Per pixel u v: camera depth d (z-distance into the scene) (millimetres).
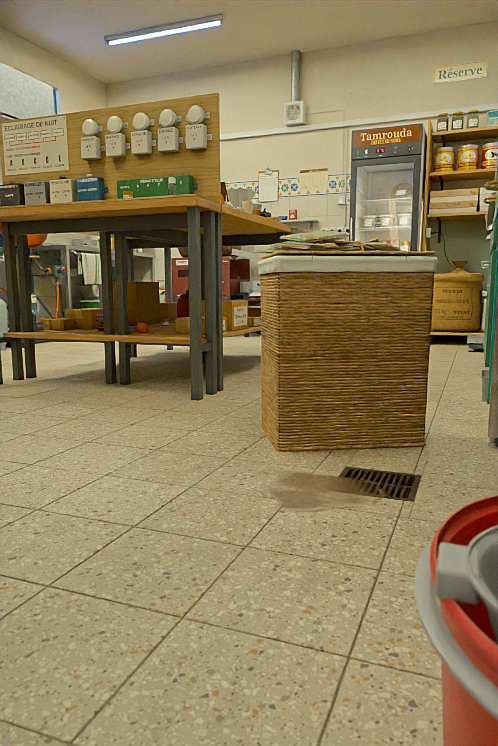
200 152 2509
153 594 914
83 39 5359
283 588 931
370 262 1638
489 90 5105
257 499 1321
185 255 6039
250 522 1193
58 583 948
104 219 2702
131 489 1390
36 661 753
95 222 2723
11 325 2995
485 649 356
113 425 2038
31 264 4892
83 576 971
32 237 4771
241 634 808
